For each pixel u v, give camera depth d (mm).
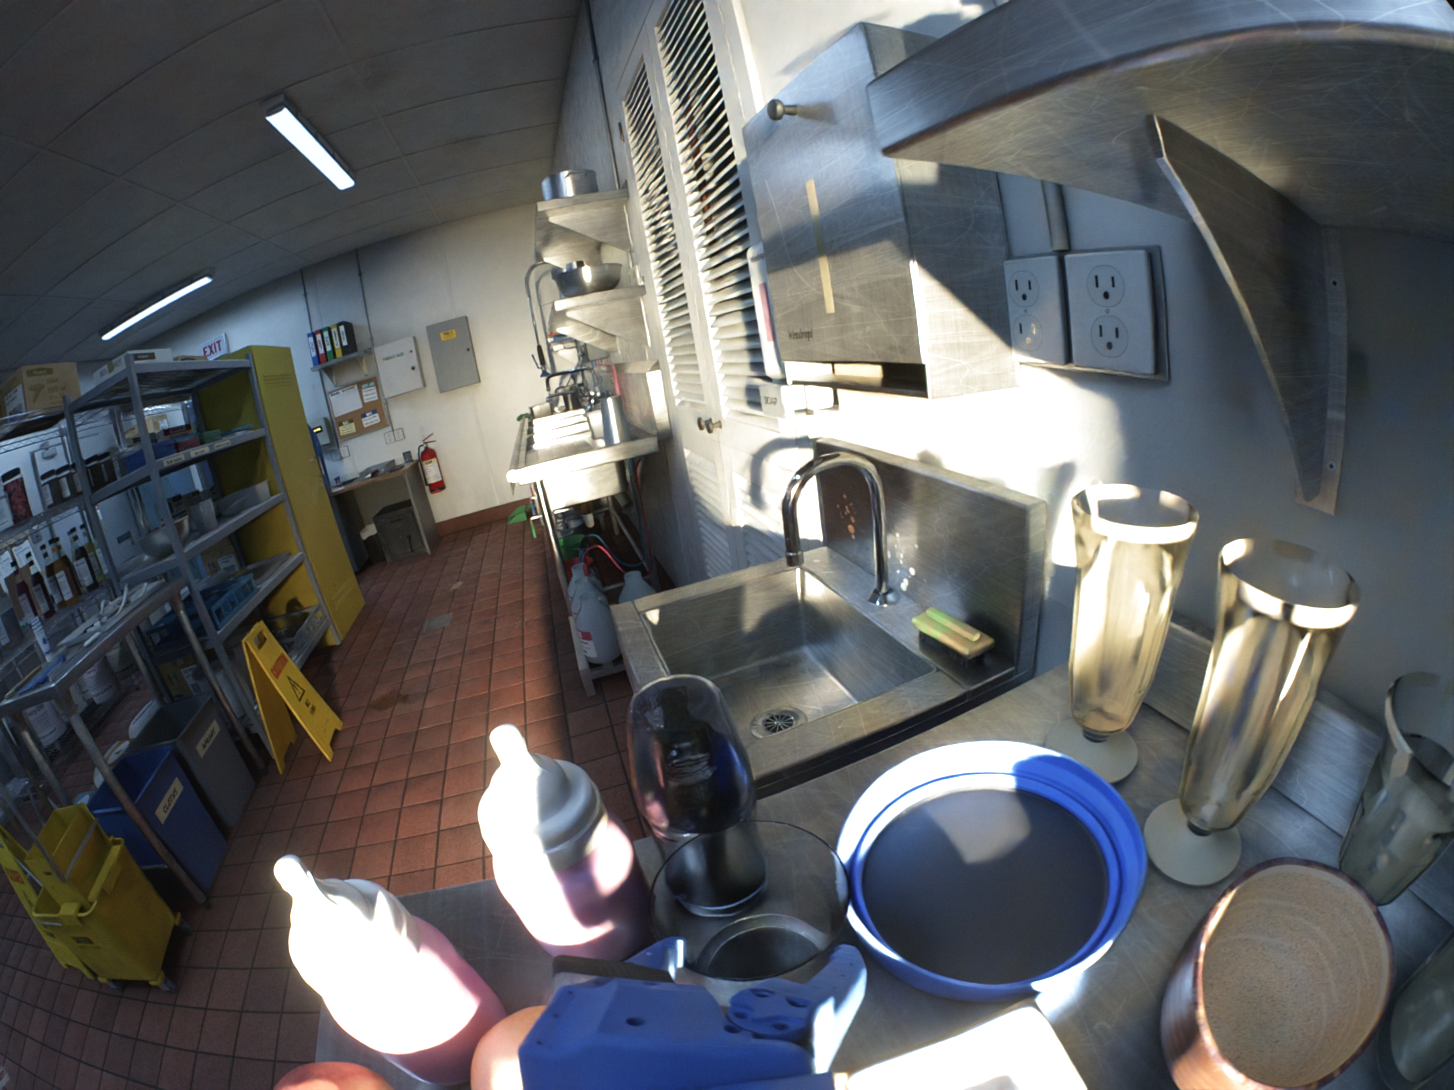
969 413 541
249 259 2897
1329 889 120
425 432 4546
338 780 1780
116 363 1679
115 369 1686
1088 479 414
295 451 2802
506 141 2720
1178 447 317
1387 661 167
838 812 355
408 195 3082
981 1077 155
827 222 473
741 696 783
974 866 281
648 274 1567
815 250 511
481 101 2104
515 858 232
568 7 1464
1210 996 140
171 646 1667
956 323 416
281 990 914
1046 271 370
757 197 584
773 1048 87
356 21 1083
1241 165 113
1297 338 154
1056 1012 185
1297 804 220
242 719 1875
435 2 1166
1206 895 205
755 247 682
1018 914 243
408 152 2410
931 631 571
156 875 1071
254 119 1359
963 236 392
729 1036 91
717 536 1642
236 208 2057
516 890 240
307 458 2971
